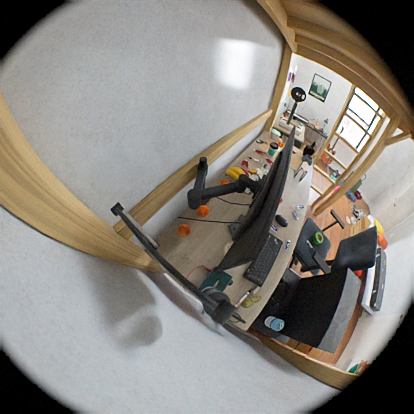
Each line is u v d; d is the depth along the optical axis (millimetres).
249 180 461
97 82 151
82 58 87
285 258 629
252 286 570
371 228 412
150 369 92
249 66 436
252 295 544
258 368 205
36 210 126
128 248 440
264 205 303
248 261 182
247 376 144
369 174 1284
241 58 360
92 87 151
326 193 1321
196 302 1003
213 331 478
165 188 520
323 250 857
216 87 412
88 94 156
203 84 360
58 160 185
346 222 1429
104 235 309
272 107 1101
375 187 1220
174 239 717
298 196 852
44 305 62
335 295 317
